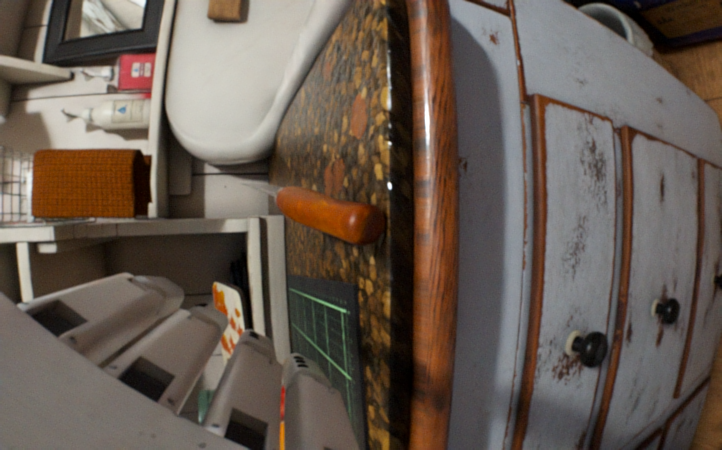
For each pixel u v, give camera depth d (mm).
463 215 236
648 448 417
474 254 242
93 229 409
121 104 562
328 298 279
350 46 221
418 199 179
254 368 80
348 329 233
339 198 251
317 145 311
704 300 454
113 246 631
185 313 85
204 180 716
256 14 615
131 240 647
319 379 106
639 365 351
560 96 273
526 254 263
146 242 660
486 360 254
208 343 78
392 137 174
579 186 270
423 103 173
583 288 281
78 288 58
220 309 576
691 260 405
